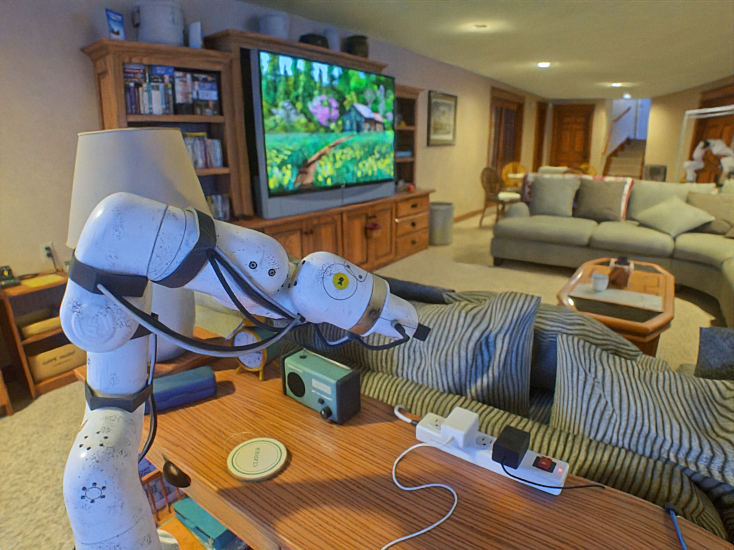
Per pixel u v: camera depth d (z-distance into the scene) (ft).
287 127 9.921
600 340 3.504
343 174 11.843
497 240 13.982
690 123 24.511
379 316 1.607
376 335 3.278
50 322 6.918
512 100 26.490
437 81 18.542
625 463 2.264
